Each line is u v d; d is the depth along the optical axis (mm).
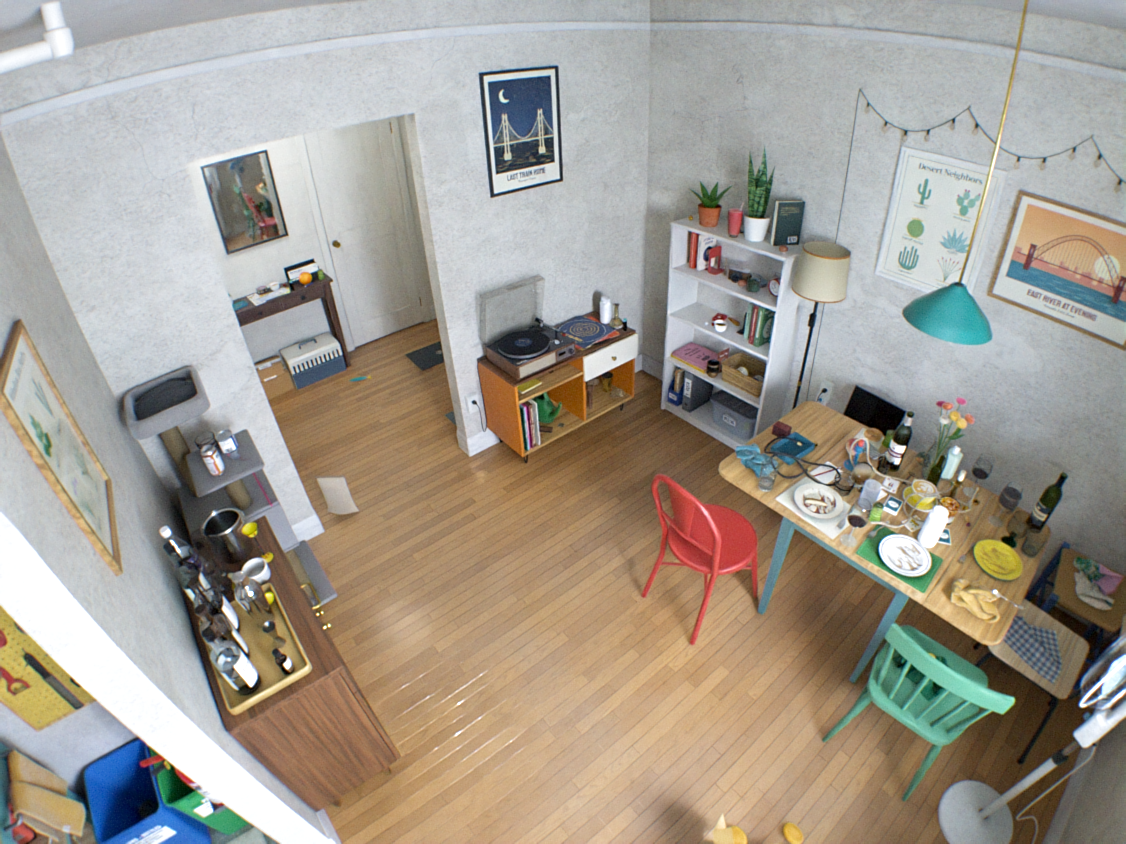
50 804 1301
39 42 794
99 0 893
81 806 1416
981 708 2162
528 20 2613
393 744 2009
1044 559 2521
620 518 3250
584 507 3331
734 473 2415
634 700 2361
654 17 3033
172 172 1942
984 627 1712
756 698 2332
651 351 4369
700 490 3409
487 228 3057
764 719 2250
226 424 2560
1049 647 1901
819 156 2687
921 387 2771
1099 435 2115
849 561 2117
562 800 2022
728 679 2416
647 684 2420
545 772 2115
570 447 3780
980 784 1878
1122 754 1537
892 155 2397
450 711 2335
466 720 2302
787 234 2911
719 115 3028
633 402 4174
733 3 2631
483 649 2589
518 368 3125
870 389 3024
